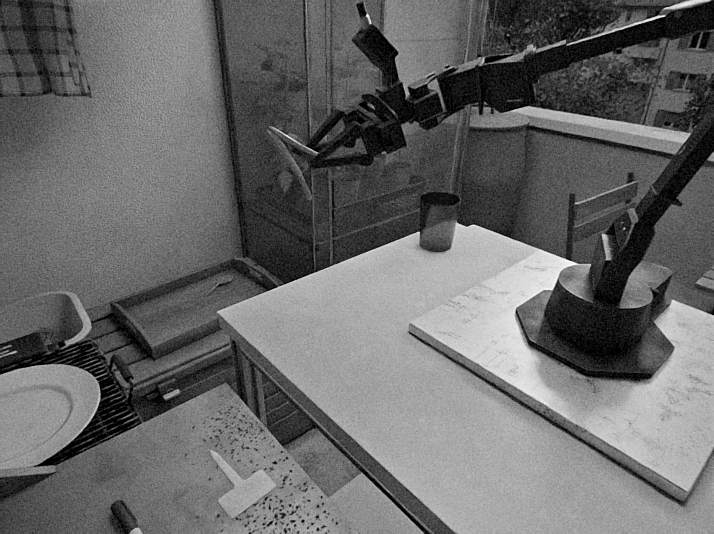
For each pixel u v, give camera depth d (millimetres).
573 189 2033
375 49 548
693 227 1730
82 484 536
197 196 1580
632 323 621
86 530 489
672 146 1670
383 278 869
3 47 977
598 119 1969
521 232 2300
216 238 1690
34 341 880
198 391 1281
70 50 1042
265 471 555
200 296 1464
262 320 747
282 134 595
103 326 1335
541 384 602
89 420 692
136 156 1403
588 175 1964
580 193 2015
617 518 461
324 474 1540
